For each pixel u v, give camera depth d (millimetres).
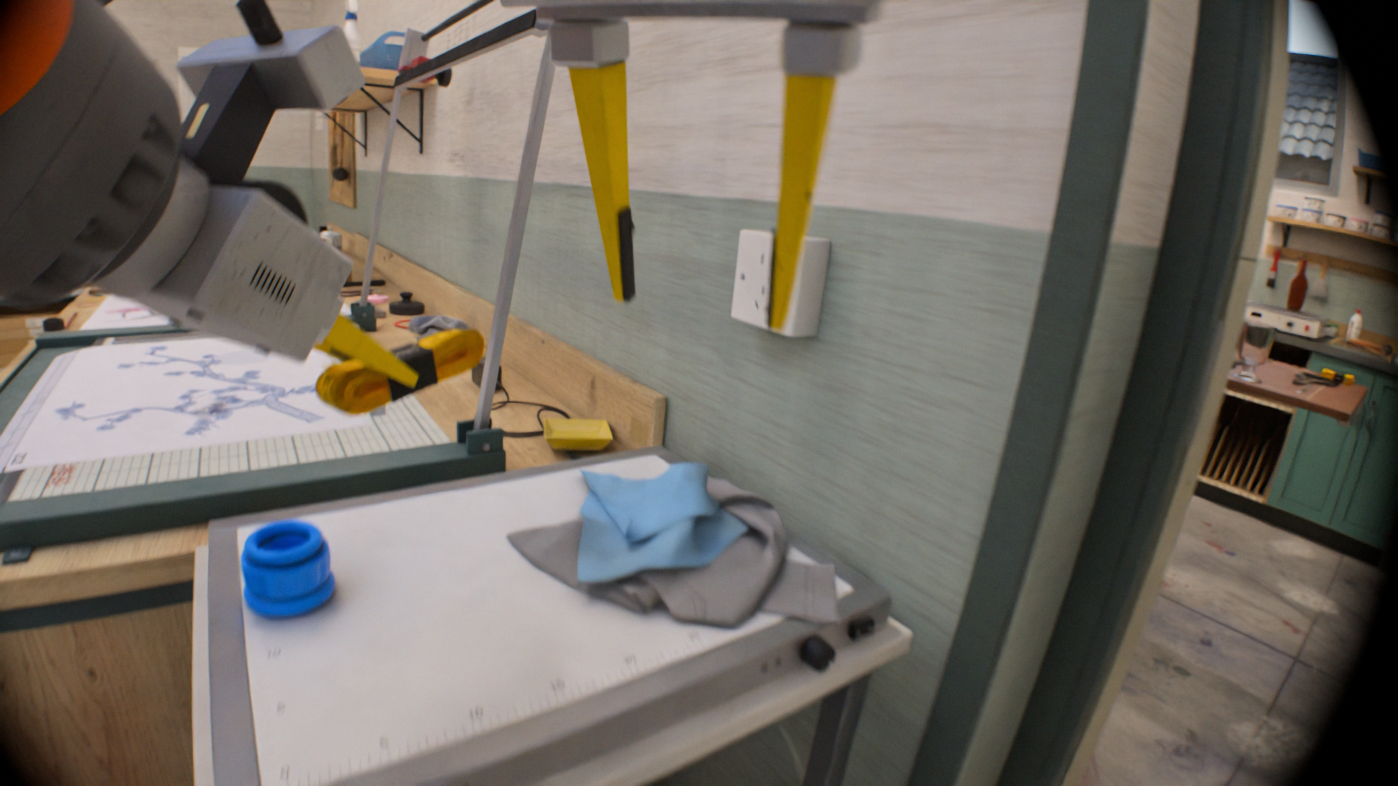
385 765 312
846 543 585
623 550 502
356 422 820
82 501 549
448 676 379
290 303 242
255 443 732
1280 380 1471
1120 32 347
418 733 335
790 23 155
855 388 560
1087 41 364
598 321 940
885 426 538
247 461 685
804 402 612
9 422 734
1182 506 524
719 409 722
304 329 250
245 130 244
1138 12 337
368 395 339
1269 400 2614
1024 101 414
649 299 821
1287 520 2572
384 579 465
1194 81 392
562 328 1044
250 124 245
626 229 213
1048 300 405
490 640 413
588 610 452
